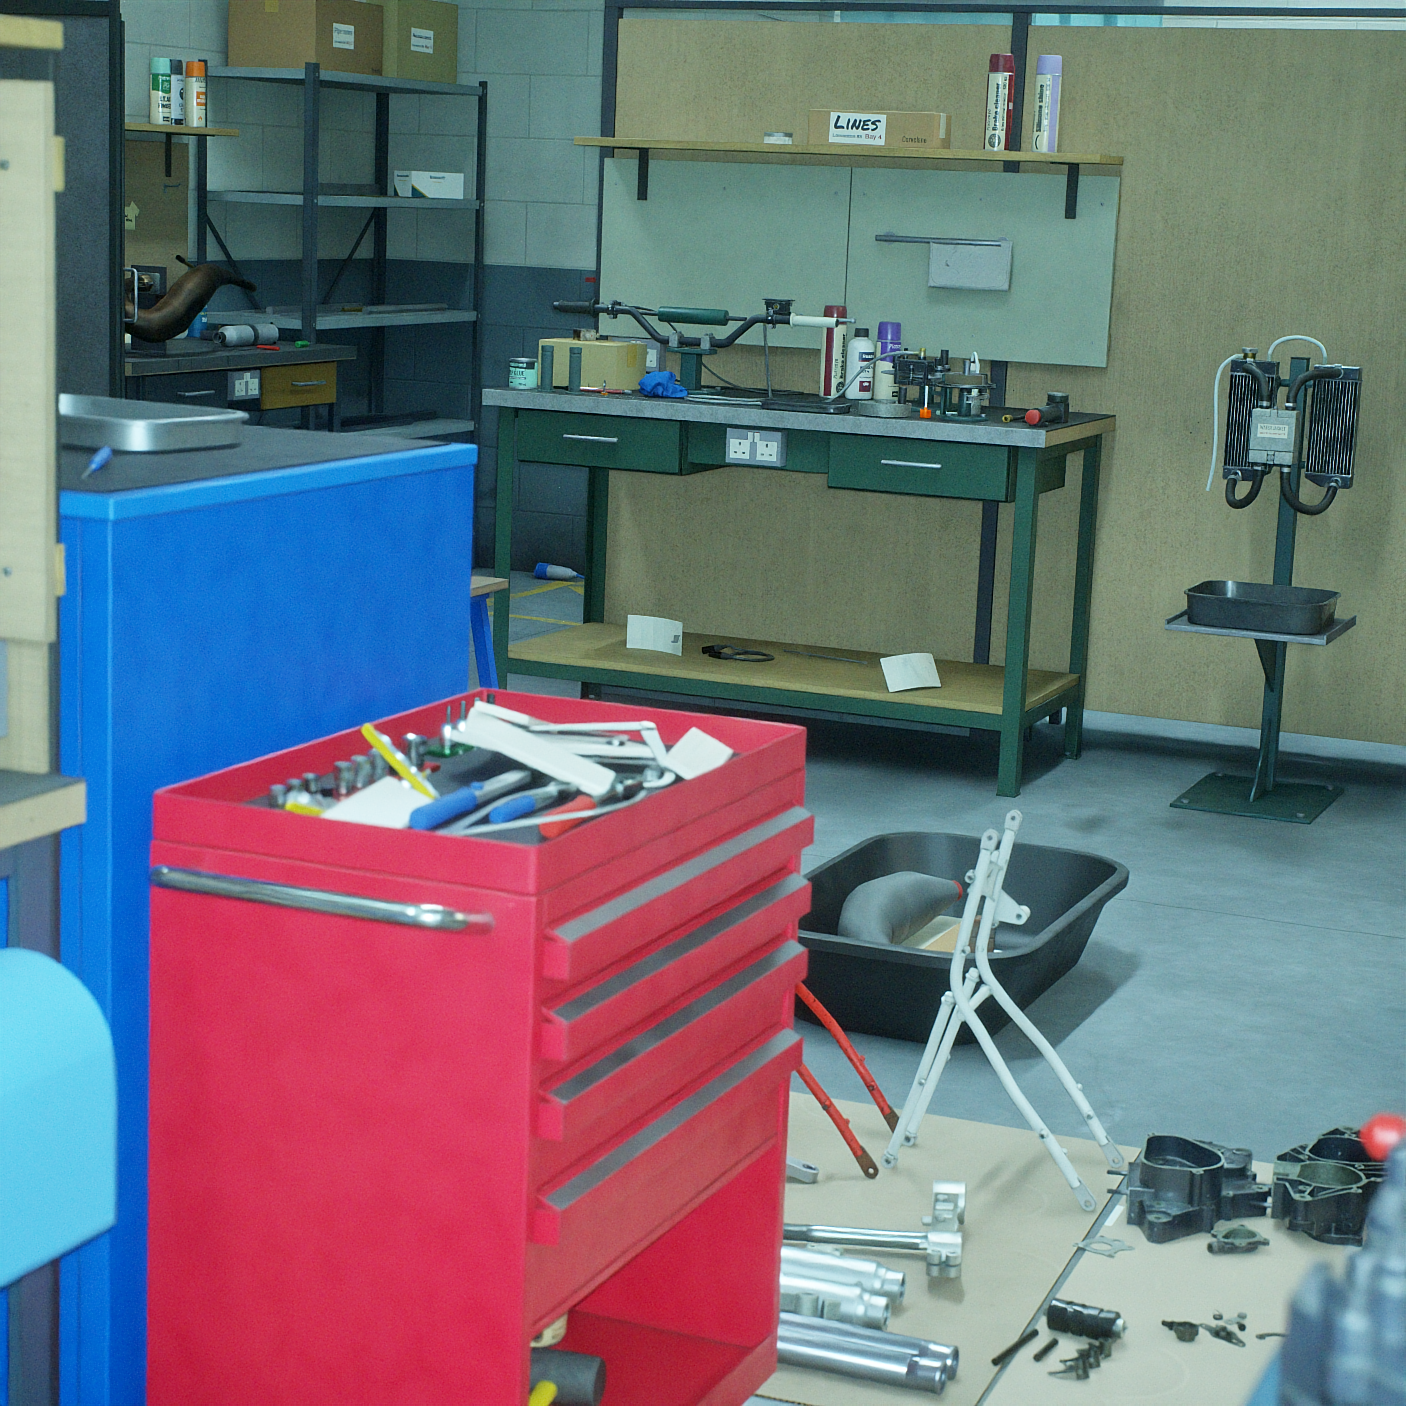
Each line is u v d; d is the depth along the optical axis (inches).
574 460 279.96
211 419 116.97
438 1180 99.31
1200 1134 173.07
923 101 286.13
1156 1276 149.53
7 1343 108.01
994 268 281.74
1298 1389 46.04
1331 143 270.67
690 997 110.29
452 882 97.24
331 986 99.86
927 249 286.75
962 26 283.34
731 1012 112.06
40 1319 100.45
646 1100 107.56
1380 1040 194.31
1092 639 287.69
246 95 371.94
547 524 404.87
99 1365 106.38
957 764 282.29
